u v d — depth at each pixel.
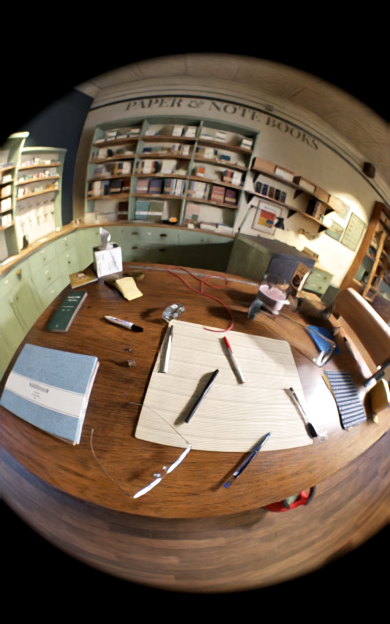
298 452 0.246
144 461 0.204
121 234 1.613
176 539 0.364
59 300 0.435
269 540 0.344
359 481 0.576
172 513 0.139
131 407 0.274
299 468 0.217
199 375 0.358
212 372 0.371
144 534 0.348
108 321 0.422
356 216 1.680
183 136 1.000
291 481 0.196
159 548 0.271
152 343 0.402
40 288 1.084
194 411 0.285
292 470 0.215
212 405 0.310
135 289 0.516
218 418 0.291
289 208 1.717
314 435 0.269
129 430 0.239
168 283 0.628
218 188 1.591
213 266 2.005
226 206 1.639
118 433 0.229
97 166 1.178
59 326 0.345
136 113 0.717
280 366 0.419
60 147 0.567
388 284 2.343
